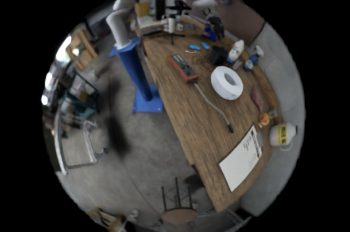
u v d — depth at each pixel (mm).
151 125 1164
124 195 781
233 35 363
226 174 225
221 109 302
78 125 1042
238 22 188
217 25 219
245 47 346
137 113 1202
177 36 467
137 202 763
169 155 1062
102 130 1087
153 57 369
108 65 1523
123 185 853
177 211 351
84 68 1605
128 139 1088
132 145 1069
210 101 309
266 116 241
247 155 245
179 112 291
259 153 244
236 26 244
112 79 1378
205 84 331
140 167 985
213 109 300
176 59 319
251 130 278
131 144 1072
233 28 289
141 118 1185
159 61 359
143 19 1181
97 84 1346
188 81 307
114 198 704
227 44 479
